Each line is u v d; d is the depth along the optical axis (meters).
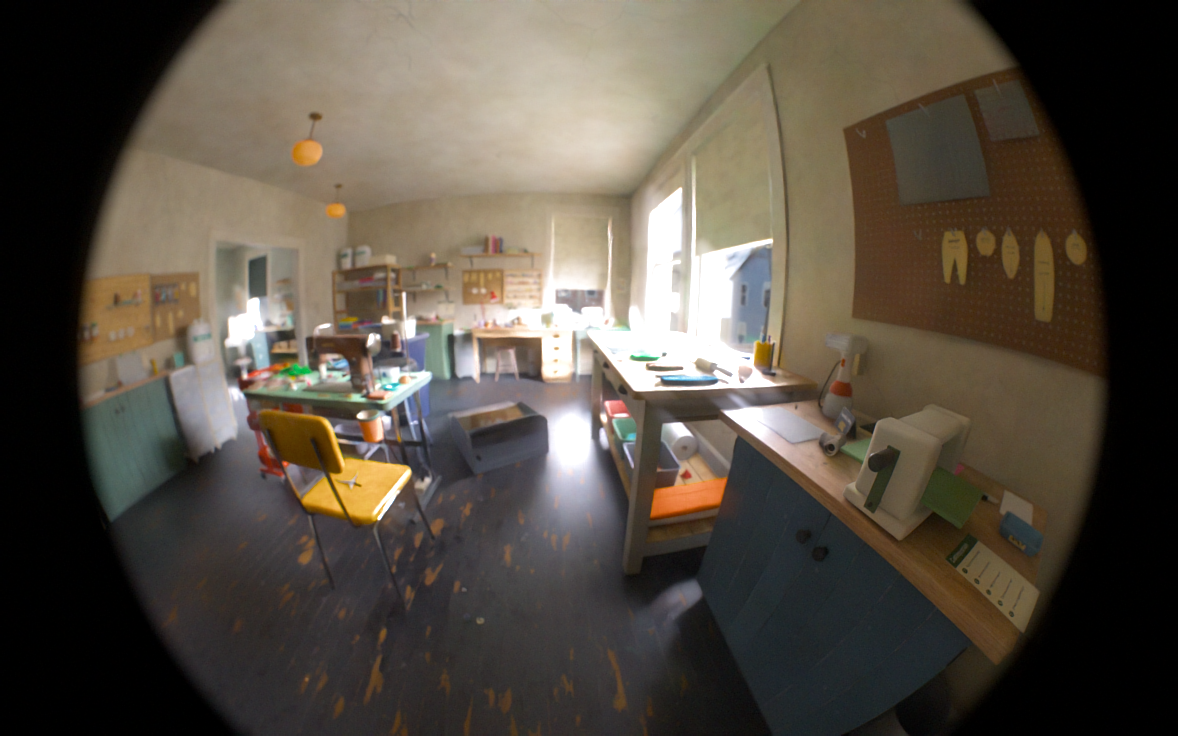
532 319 3.758
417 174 2.778
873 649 0.196
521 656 0.667
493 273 4.071
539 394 3.462
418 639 0.636
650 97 1.649
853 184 0.678
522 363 4.424
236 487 0.921
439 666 0.557
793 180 1.007
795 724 0.235
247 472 1.104
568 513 1.488
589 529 1.369
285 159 1.437
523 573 1.057
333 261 3.339
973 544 0.140
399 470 1.020
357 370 1.118
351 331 3.578
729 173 1.522
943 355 0.445
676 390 0.856
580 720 0.448
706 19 0.805
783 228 1.122
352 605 0.664
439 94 1.434
